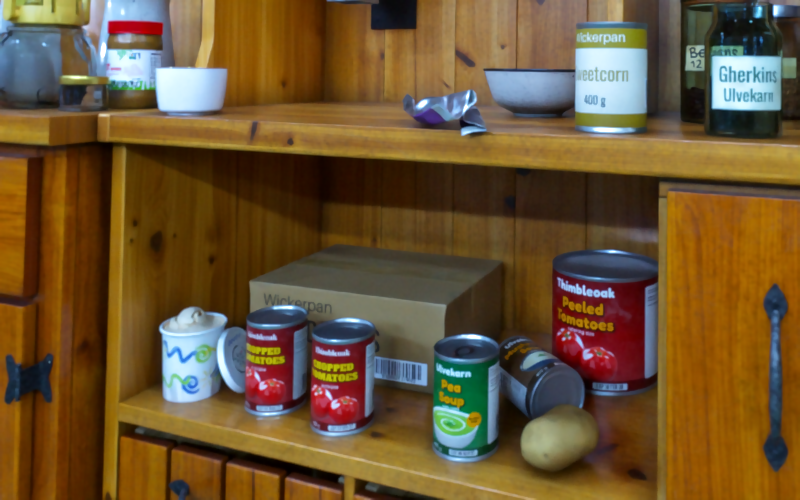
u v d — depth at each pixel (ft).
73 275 2.943
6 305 2.900
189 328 3.065
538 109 3.037
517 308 3.882
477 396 2.579
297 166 4.110
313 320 3.283
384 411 2.937
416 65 4.146
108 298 3.098
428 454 2.615
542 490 2.400
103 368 3.074
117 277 3.004
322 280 3.415
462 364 2.574
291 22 4.060
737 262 2.094
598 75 2.354
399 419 2.872
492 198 3.955
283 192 3.992
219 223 3.529
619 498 2.361
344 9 4.328
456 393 2.573
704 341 2.118
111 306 3.010
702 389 2.115
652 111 3.474
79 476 2.966
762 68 2.223
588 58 2.379
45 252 2.928
